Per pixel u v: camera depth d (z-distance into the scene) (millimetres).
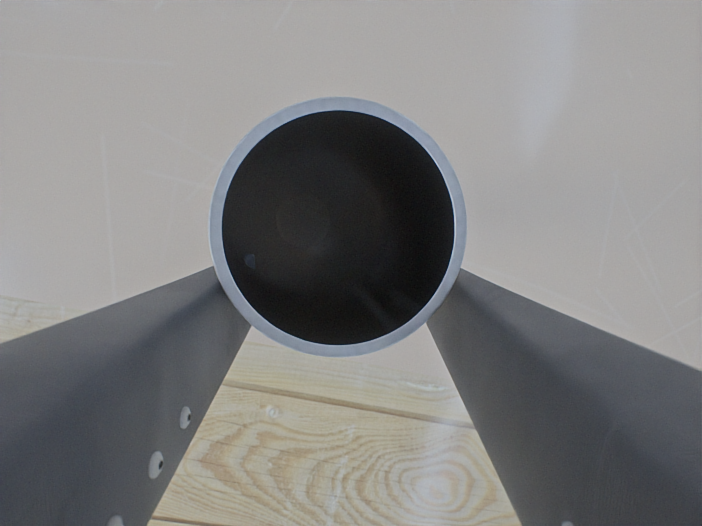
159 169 307
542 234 340
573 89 332
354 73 315
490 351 60
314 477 341
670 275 354
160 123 305
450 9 317
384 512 350
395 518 351
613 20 330
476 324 67
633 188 344
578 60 330
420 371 341
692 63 339
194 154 309
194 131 307
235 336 85
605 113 336
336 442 340
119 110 301
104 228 308
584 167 338
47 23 292
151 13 298
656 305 355
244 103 309
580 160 337
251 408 331
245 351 327
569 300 347
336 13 309
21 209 301
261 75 308
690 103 342
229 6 302
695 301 358
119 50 298
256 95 309
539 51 326
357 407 339
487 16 320
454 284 81
